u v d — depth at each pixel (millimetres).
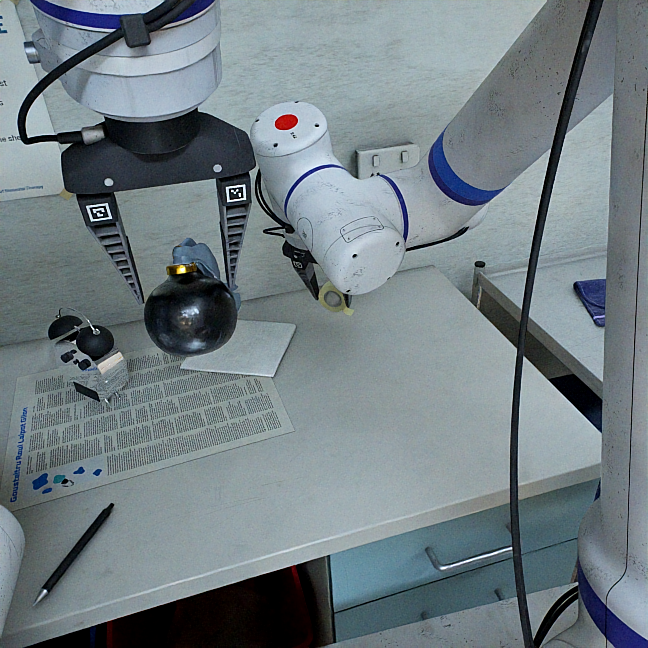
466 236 1293
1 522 568
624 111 288
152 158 387
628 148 289
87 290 1109
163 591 688
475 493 774
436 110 1122
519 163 616
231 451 857
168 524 756
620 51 286
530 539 910
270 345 1063
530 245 1357
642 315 304
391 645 676
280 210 809
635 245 297
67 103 941
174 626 1278
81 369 900
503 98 560
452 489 781
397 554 831
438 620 698
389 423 890
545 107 536
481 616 700
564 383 1279
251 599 1319
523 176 1255
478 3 1043
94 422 923
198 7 306
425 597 910
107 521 765
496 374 975
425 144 1152
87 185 389
